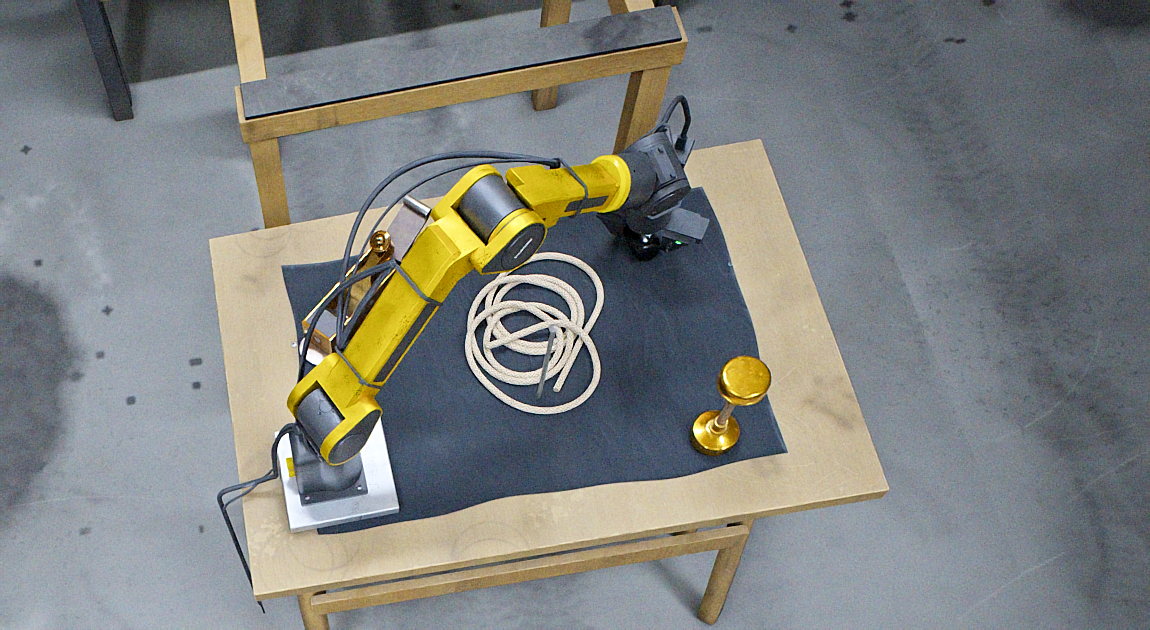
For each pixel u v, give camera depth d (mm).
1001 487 1847
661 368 1361
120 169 2289
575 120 2208
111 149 2310
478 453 1348
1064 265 1980
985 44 2165
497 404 1369
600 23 1508
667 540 1590
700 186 1450
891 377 1939
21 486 2050
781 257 1400
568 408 1349
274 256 1484
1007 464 1860
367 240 1153
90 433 2075
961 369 1931
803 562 1839
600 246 1433
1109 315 1936
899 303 1989
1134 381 1888
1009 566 1799
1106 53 2122
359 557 1317
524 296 1419
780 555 1847
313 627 1692
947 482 1861
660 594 1845
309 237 1489
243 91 1532
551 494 1319
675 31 1490
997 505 1837
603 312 1398
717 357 1358
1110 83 2099
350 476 1305
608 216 1346
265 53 2358
